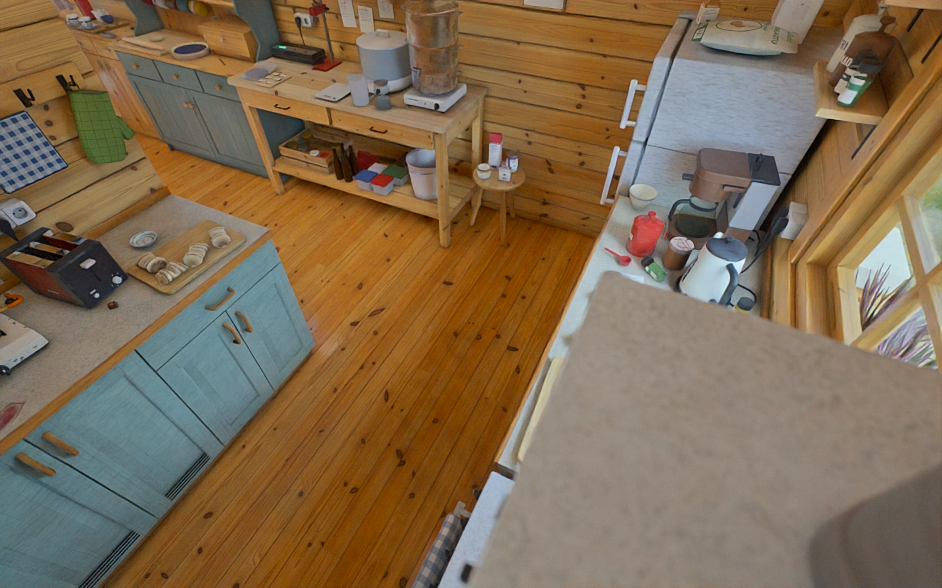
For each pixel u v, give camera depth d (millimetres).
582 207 3041
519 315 2669
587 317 494
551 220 3216
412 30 2275
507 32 2494
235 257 1682
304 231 3224
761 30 1479
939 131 975
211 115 3402
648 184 1875
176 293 1558
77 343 1414
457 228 3230
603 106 2531
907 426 405
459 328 2606
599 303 507
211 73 3092
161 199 1941
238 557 1810
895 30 1323
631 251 1664
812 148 1614
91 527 1537
